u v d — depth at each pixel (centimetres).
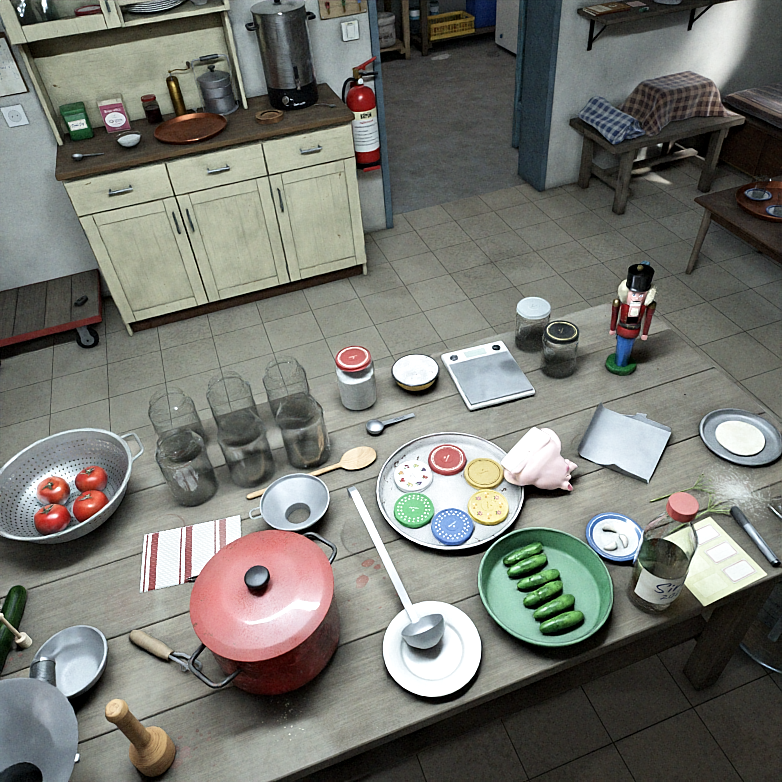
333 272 343.5
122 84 291.2
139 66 289.0
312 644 104.7
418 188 418.2
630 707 181.1
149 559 132.8
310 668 108.1
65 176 264.2
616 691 184.5
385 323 317.0
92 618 124.4
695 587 120.0
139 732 97.0
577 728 178.2
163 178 278.8
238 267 317.6
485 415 155.9
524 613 118.8
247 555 111.2
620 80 374.9
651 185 398.5
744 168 384.3
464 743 177.5
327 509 139.1
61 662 117.3
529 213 384.5
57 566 133.6
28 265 328.2
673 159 387.2
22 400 295.0
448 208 396.1
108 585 129.5
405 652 114.4
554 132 381.7
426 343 303.6
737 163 388.1
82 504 135.3
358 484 143.5
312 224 316.5
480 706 165.0
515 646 114.5
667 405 154.0
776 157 360.5
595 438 146.3
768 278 320.9
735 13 372.8
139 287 306.9
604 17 325.2
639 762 171.1
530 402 158.0
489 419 154.9
